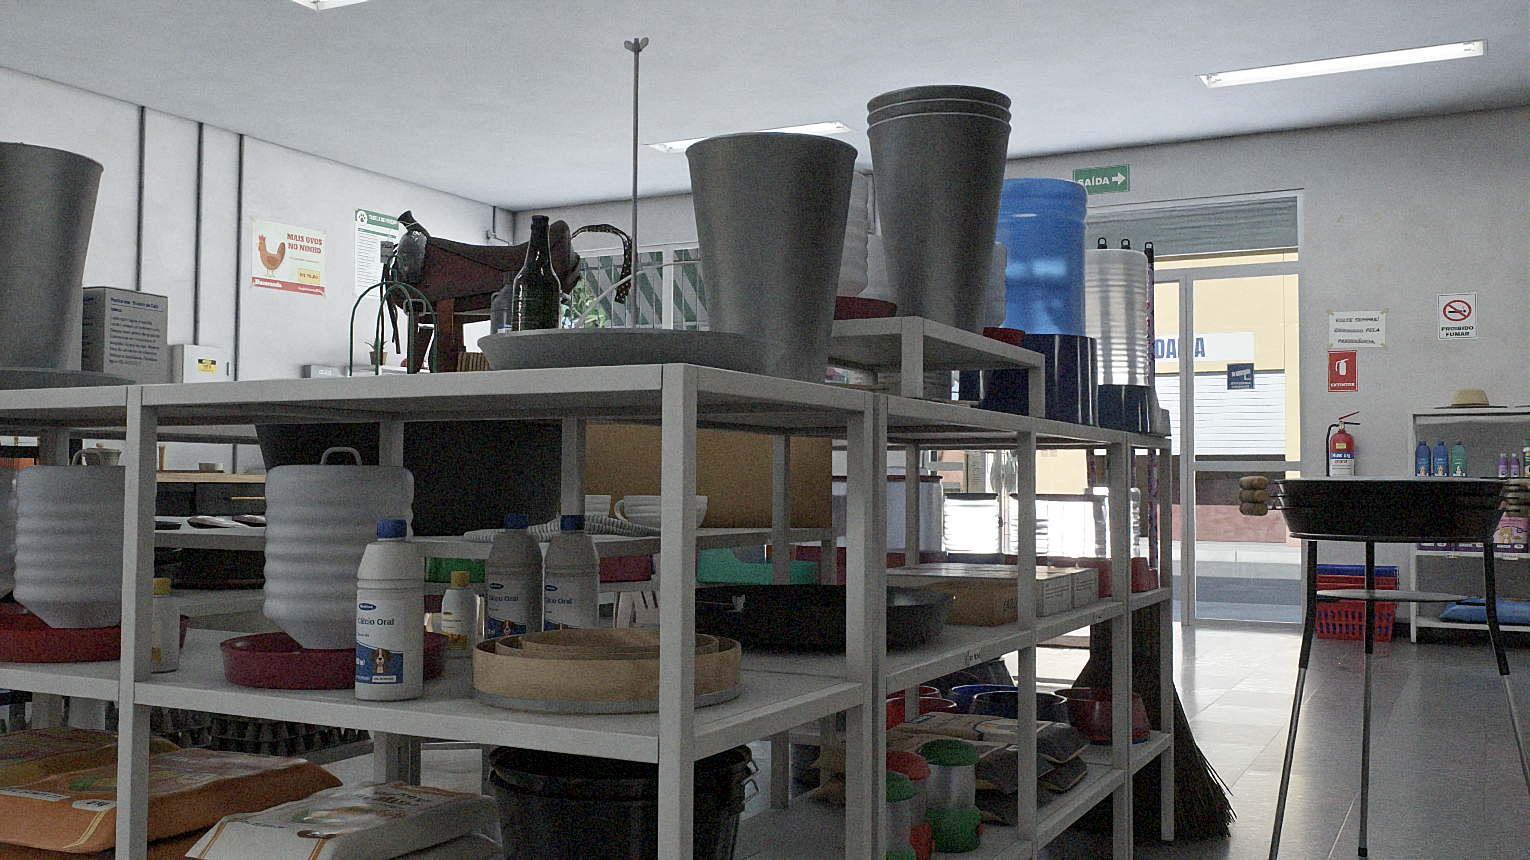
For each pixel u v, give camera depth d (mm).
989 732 2687
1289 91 7434
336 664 1579
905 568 2800
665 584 1301
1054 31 6475
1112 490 2864
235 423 2169
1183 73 7121
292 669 1575
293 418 2112
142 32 6570
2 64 7091
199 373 8080
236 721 2909
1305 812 3580
